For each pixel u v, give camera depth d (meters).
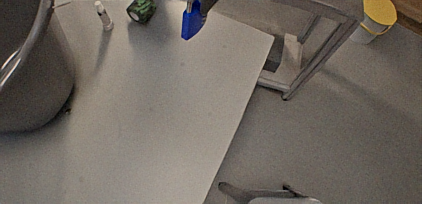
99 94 0.531
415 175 1.215
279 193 1.186
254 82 0.548
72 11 0.595
